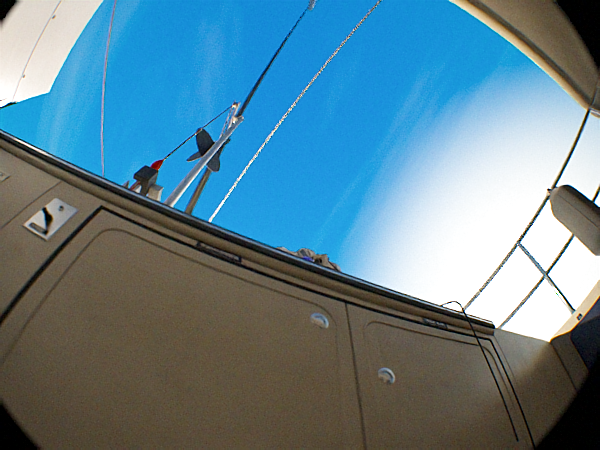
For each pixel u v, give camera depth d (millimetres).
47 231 366
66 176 482
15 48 348
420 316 617
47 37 424
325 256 798
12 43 328
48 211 399
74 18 459
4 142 448
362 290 594
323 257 797
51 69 535
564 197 900
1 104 425
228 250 542
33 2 296
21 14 291
